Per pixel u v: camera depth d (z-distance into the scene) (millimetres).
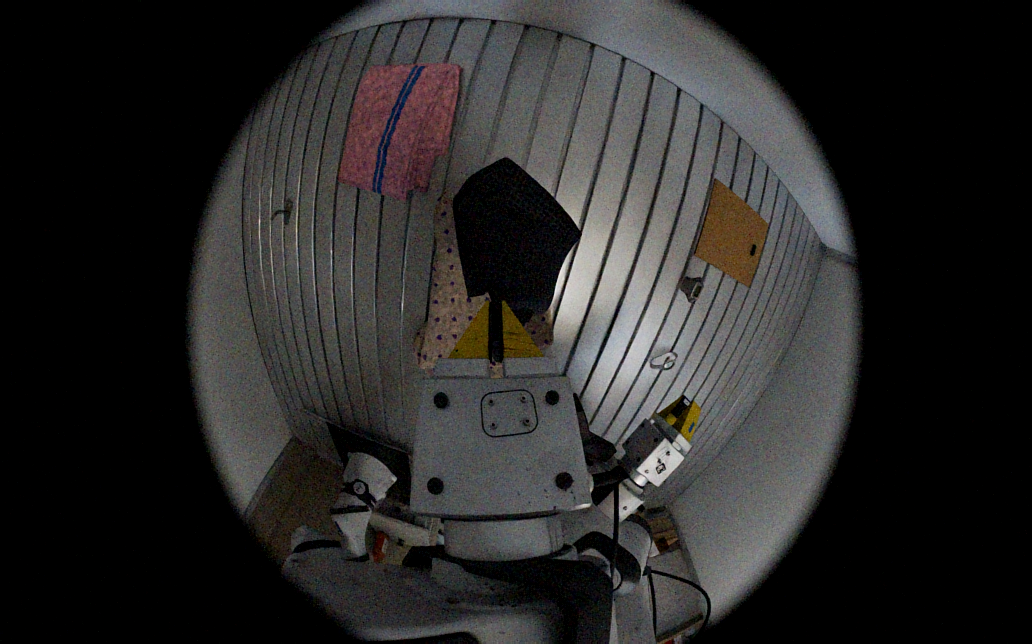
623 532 257
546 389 101
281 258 363
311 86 217
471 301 396
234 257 311
